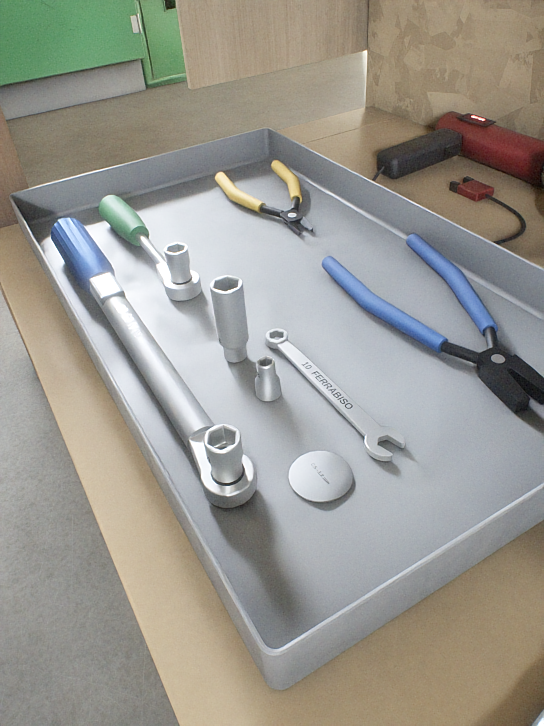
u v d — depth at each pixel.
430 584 0.277
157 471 0.327
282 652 0.233
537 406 0.378
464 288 0.462
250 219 0.613
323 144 0.775
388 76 0.833
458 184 0.628
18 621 0.521
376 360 0.424
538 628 0.272
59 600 0.534
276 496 0.337
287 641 0.273
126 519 0.335
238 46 0.766
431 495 0.330
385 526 0.317
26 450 0.681
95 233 0.612
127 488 0.352
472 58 0.697
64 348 0.465
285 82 1.819
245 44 0.769
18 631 0.514
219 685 0.262
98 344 0.462
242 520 0.326
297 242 0.568
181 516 0.306
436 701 0.251
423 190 0.645
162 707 0.458
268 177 0.695
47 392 0.425
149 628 0.284
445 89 0.750
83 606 0.528
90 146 1.482
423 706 0.250
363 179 0.588
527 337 0.433
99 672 0.482
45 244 0.600
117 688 0.472
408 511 0.323
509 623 0.275
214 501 0.326
